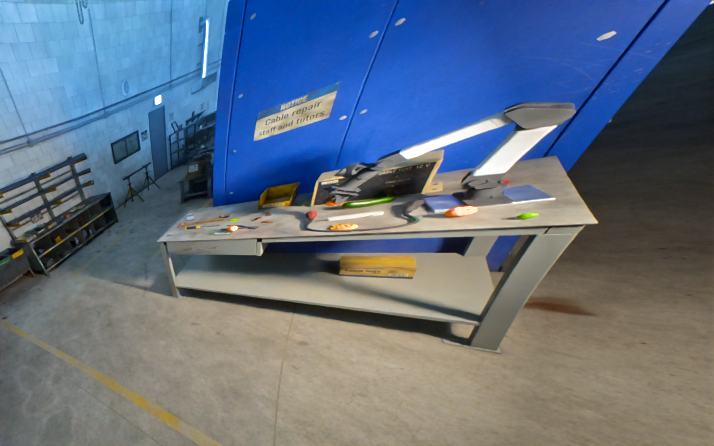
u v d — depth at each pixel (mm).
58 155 4913
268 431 1458
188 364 1857
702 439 1270
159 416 1635
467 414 1396
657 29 1397
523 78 1536
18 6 4104
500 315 1467
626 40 1424
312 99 1815
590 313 1661
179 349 1981
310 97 1814
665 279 1741
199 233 2021
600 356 1504
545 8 1443
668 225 2000
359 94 1735
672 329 1552
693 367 1433
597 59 1461
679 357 1465
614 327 1592
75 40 4912
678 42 3997
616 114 3128
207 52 8126
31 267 4363
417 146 1401
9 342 2807
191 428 1544
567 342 1568
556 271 1887
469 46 1541
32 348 2565
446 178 1677
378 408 1456
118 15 5619
